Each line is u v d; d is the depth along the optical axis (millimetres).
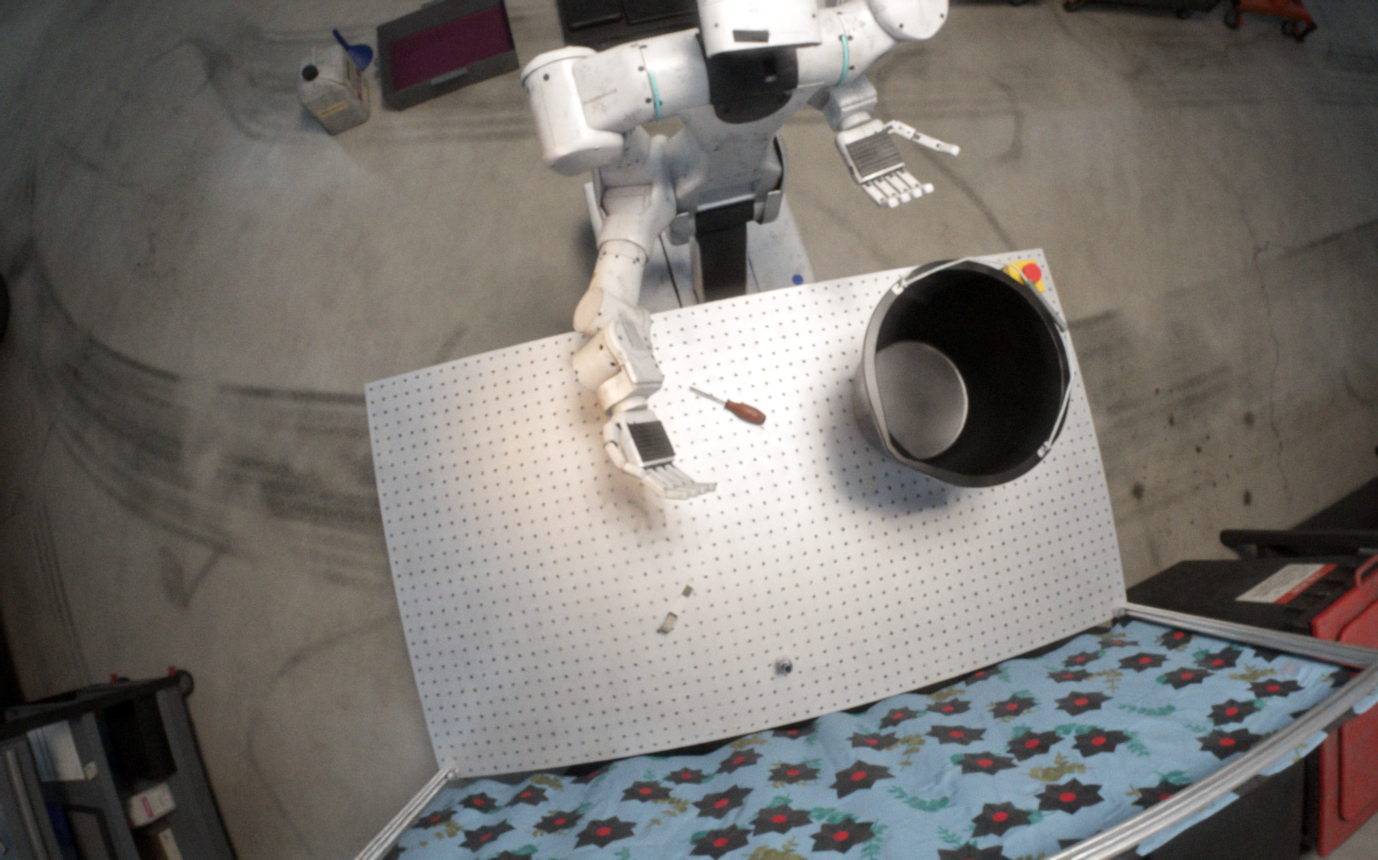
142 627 1719
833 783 758
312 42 1997
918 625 1014
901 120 1935
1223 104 1988
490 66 1883
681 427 1053
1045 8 2022
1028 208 1900
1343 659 498
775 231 1484
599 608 1017
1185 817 408
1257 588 1217
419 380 1063
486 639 1010
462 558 1026
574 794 905
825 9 634
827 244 1876
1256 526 1767
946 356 1051
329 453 1797
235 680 1704
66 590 1728
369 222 1890
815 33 538
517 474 1044
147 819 1305
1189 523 1770
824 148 1918
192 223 1902
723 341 1071
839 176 1906
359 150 1926
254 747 1677
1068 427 1057
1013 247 1881
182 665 1706
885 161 806
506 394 1060
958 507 1037
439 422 1054
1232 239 1903
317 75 1653
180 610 1730
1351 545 1178
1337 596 913
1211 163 1945
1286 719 479
